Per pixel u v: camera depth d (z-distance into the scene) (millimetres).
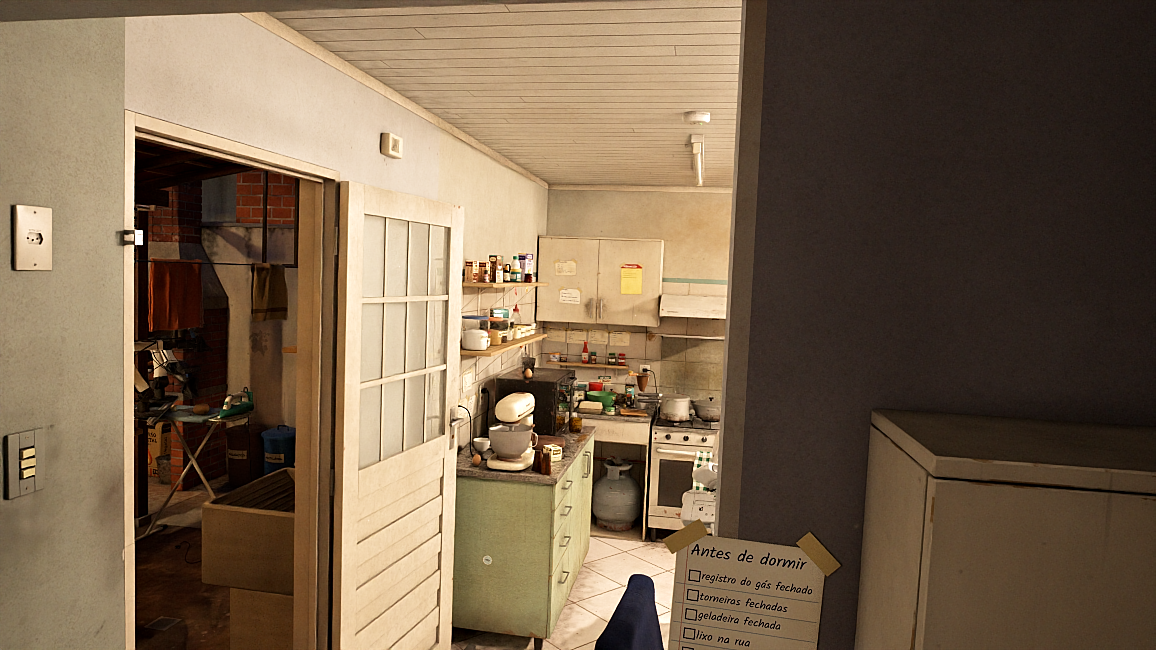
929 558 520
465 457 3665
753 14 712
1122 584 497
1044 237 676
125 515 1590
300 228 2448
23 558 1347
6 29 1261
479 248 3982
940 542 517
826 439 722
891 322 705
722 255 5369
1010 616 512
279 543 2797
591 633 3707
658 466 4941
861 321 710
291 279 6001
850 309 711
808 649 735
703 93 2676
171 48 1653
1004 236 682
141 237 1560
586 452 4202
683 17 1903
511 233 4612
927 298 698
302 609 2527
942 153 688
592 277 5247
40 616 1388
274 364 6072
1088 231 669
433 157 3257
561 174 5022
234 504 2985
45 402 1379
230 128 1874
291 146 2152
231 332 6128
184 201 5905
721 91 2637
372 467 2636
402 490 2862
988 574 513
